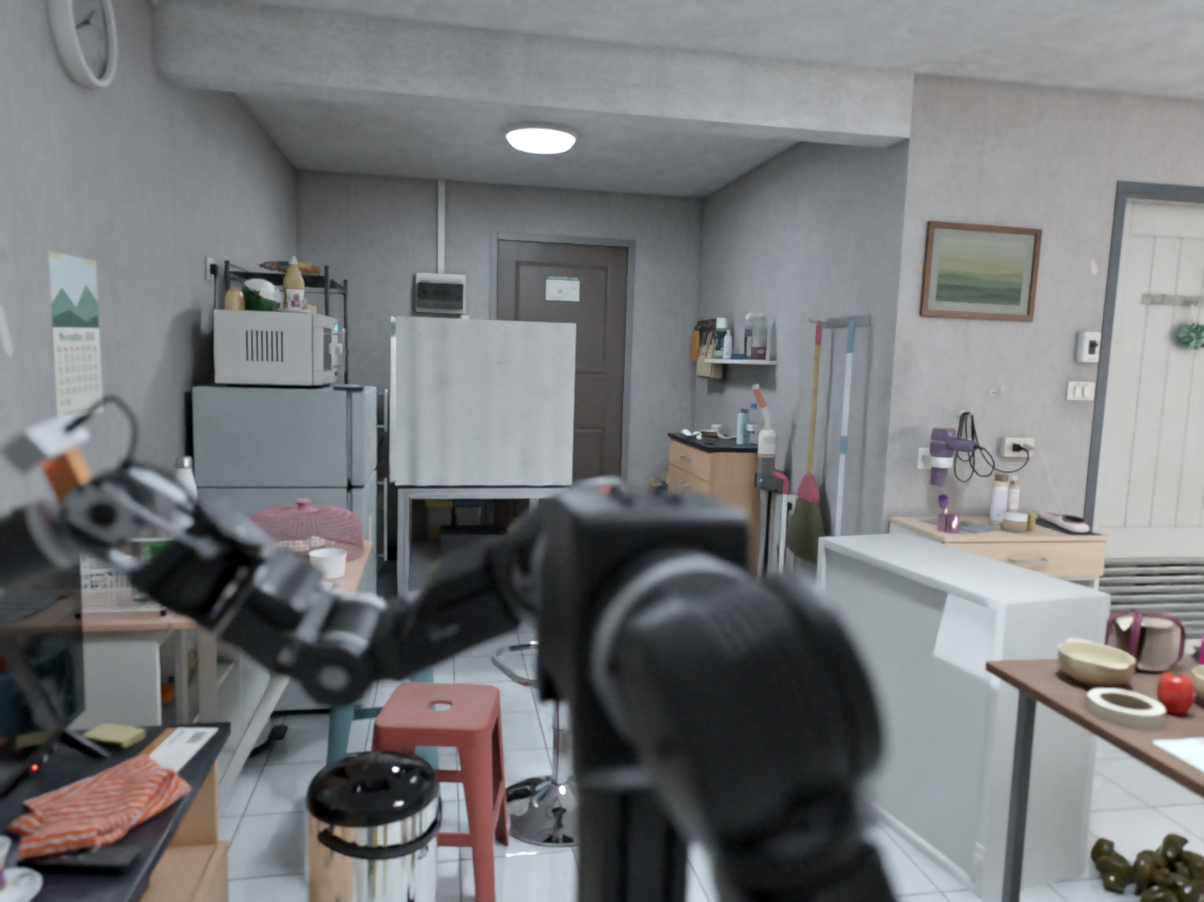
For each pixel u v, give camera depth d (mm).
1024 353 3228
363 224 5085
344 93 2729
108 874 1242
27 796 1450
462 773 1984
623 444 5537
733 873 356
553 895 2090
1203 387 3504
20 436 604
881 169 3236
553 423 3879
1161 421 3487
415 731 1978
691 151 4237
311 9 2622
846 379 3349
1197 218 3400
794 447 4003
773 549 4101
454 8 2574
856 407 3408
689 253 5479
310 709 3113
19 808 1413
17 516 637
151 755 1598
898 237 3109
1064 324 3245
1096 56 2815
